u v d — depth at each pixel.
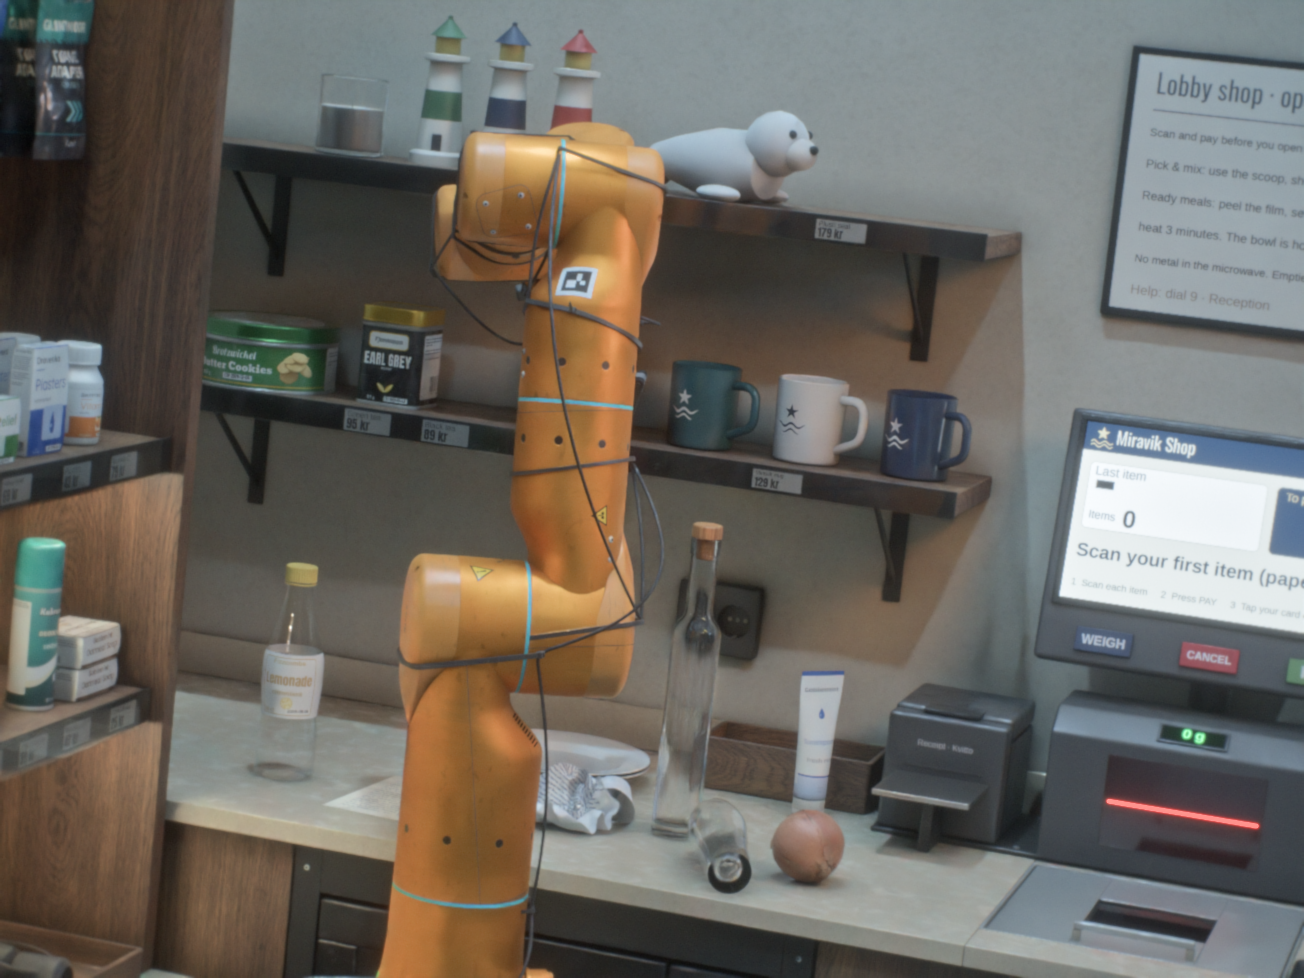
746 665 3.789
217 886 3.375
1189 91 3.561
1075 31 3.601
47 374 3.069
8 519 3.344
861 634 3.744
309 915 3.348
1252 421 3.589
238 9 3.890
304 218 3.893
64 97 3.184
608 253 2.903
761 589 3.767
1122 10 3.584
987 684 3.707
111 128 3.265
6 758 3.028
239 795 3.408
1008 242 3.572
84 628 3.254
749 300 3.742
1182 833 3.435
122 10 3.248
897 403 3.563
